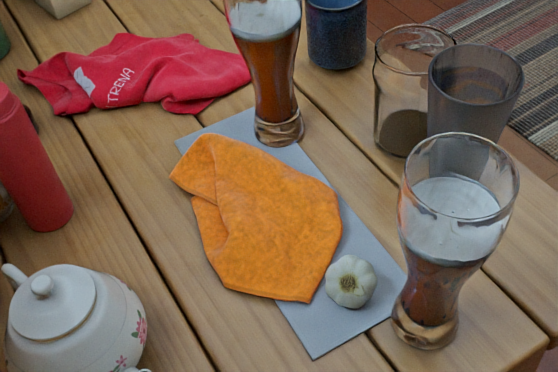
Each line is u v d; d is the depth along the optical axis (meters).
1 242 0.693
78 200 0.722
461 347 0.568
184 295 0.627
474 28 2.084
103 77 0.816
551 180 1.645
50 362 0.495
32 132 0.618
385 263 0.629
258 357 0.577
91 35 0.936
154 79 0.812
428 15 2.162
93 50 0.911
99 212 0.708
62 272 0.519
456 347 0.568
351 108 0.786
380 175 0.710
